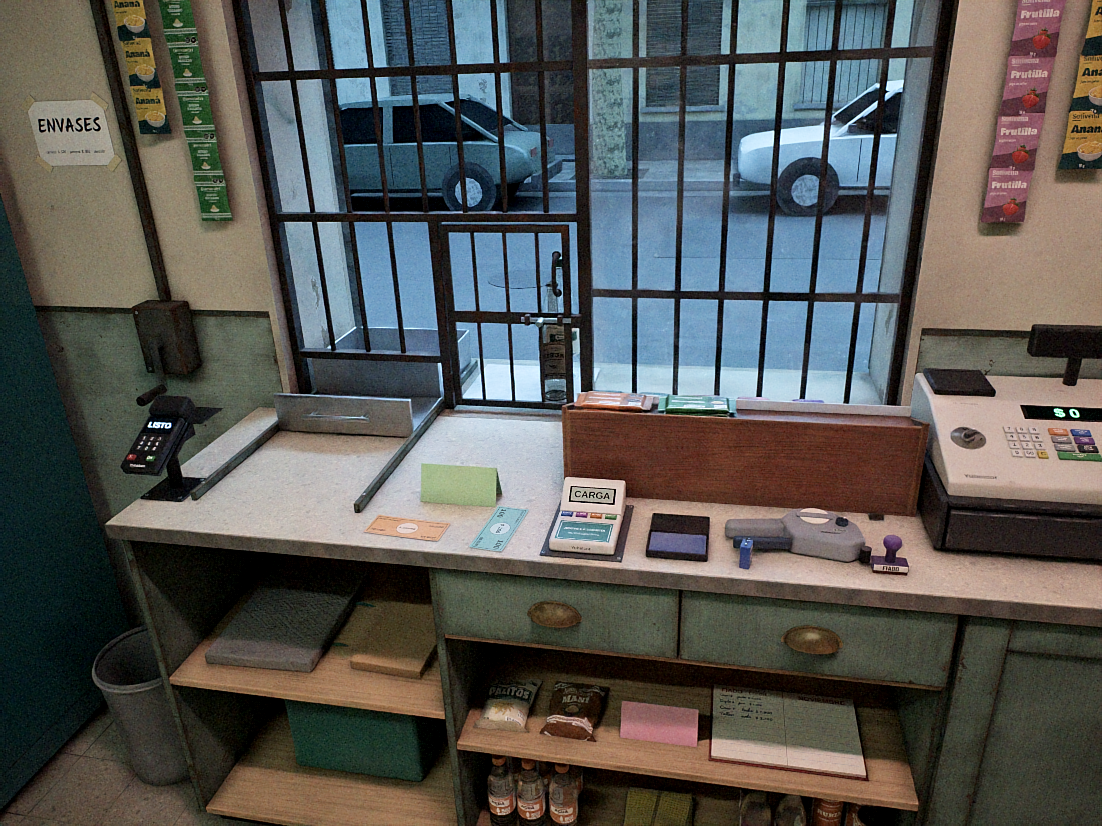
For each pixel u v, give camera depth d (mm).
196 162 1914
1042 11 1469
